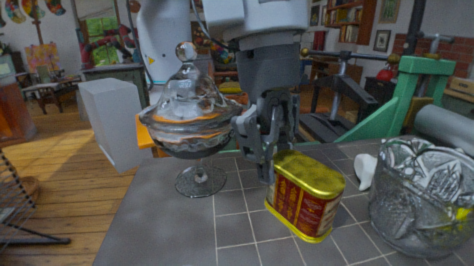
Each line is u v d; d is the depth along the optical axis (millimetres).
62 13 3897
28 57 3750
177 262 211
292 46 194
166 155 518
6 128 2121
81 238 1109
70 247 1048
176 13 388
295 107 281
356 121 2643
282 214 257
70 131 2571
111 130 1555
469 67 1630
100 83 1758
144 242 232
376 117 496
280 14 167
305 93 4322
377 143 460
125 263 207
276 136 229
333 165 380
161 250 224
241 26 177
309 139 913
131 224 256
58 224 1189
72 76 3725
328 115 1002
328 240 233
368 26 2884
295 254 219
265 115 215
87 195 1453
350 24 3192
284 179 234
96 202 1390
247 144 210
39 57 3802
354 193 307
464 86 1430
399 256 207
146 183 334
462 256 194
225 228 253
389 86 2044
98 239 1112
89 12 4018
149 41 395
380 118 500
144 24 381
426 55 441
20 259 937
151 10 376
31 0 3351
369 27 2893
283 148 286
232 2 161
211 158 407
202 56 4065
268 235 243
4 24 3679
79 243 1077
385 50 2707
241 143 215
